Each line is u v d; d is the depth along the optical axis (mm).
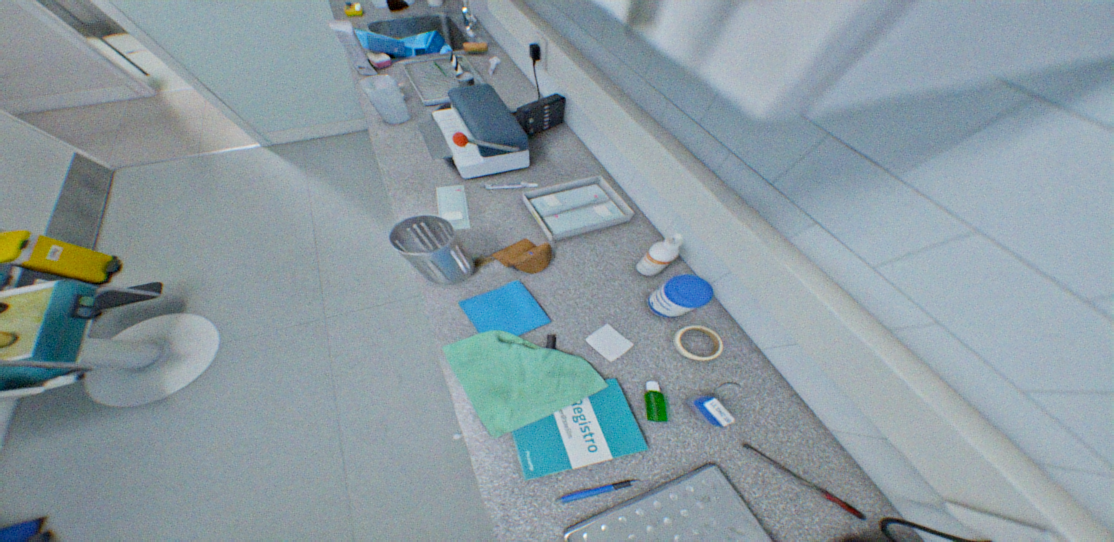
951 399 348
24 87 2338
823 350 441
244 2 1550
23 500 1191
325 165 2170
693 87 506
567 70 771
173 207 1964
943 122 280
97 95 2497
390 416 1346
